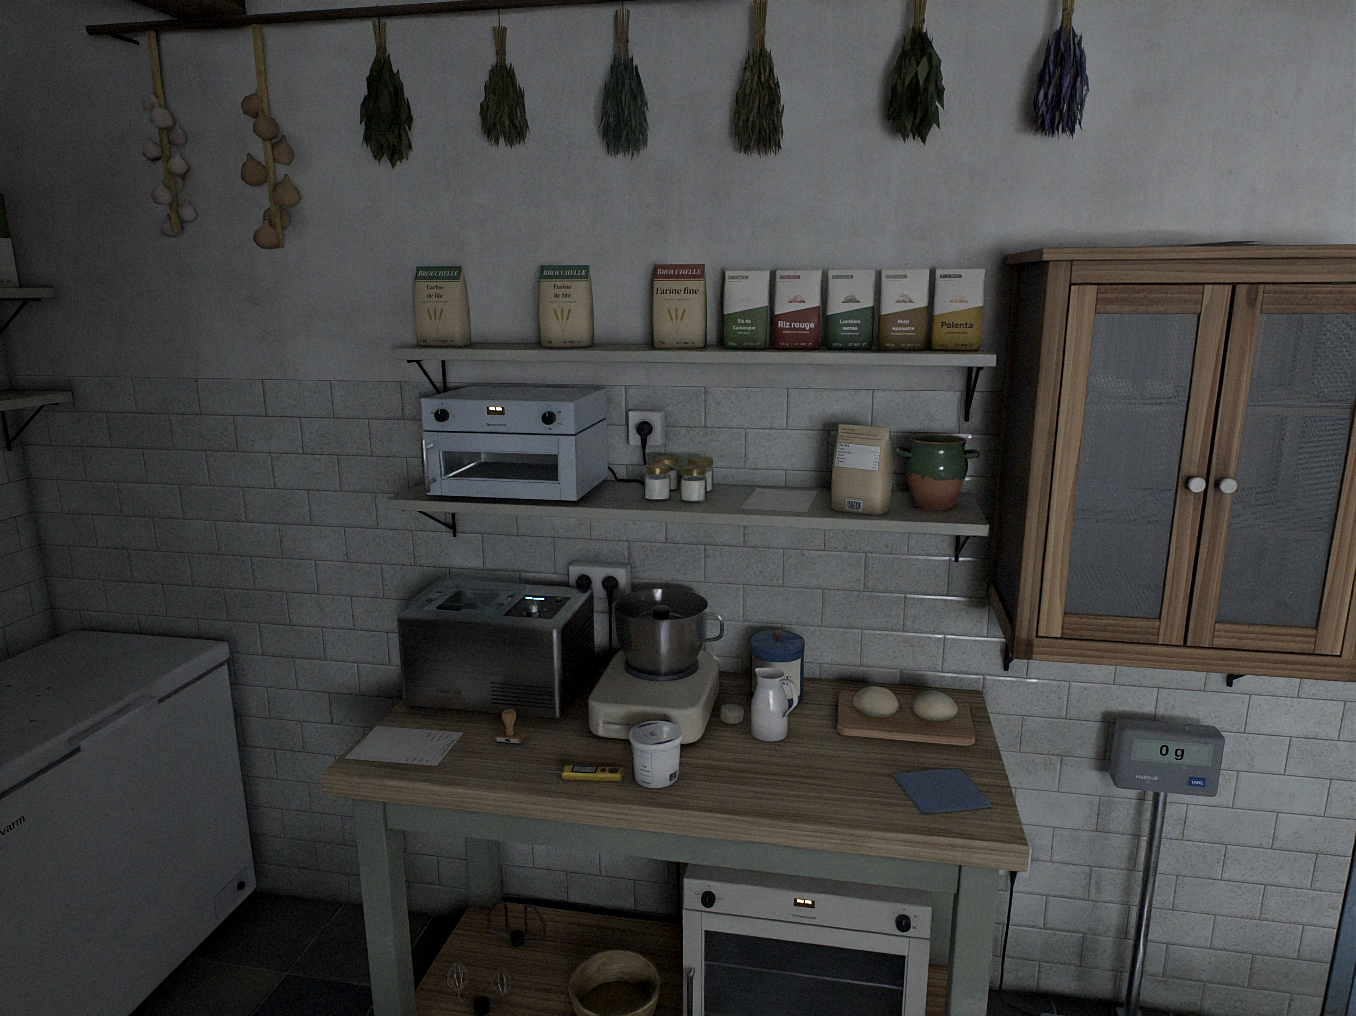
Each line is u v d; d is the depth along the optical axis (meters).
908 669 2.283
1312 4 1.801
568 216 2.176
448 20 2.122
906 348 1.969
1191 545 1.703
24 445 2.627
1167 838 2.259
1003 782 1.841
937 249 2.038
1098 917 2.344
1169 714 2.186
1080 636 1.782
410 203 2.242
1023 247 2.004
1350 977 2.255
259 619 2.616
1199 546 1.703
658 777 1.814
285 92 2.236
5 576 2.596
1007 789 1.816
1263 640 1.719
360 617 2.550
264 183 2.214
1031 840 2.329
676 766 1.835
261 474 2.502
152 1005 2.402
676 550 2.325
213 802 2.593
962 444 1.949
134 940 2.320
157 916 2.396
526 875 2.650
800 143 2.040
